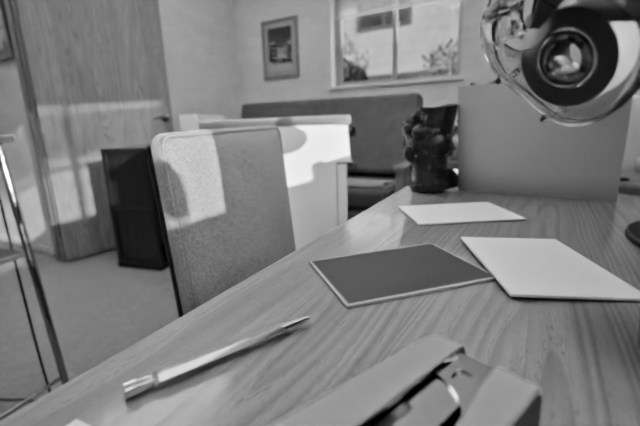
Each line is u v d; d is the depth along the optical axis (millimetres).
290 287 384
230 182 805
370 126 3048
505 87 702
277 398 233
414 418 165
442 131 764
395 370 190
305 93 3651
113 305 1998
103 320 1849
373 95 3058
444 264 418
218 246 767
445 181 791
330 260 443
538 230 531
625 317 306
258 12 3722
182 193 685
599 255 434
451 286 366
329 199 1691
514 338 284
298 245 1726
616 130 632
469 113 755
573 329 292
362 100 3088
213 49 3691
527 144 716
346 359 267
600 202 670
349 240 520
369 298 348
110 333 1731
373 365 260
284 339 294
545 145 700
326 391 237
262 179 923
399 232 547
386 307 337
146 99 2900
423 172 796
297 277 407
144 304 1995
